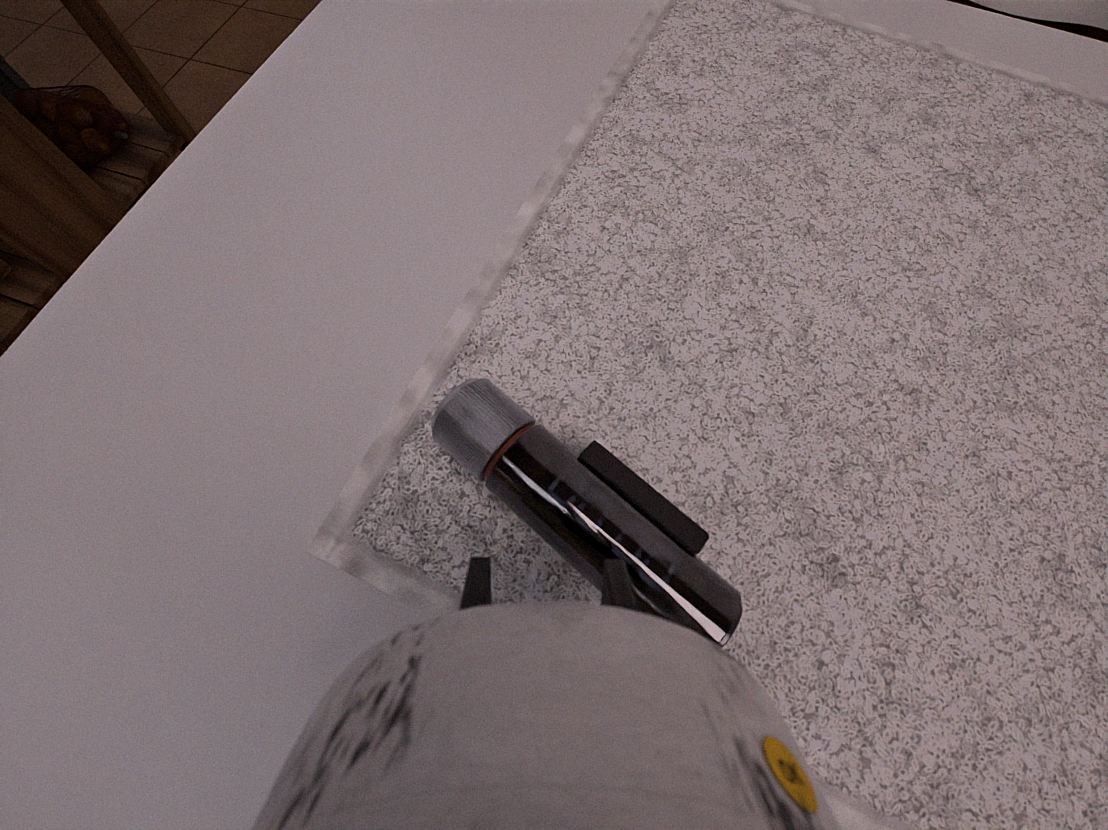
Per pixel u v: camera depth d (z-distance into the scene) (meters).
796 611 0.148
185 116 1.381
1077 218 0.210
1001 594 0.151
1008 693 0.140
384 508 0.157
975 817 0.129
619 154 0.218
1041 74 0.254
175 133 1.129
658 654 0.058
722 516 0.158
